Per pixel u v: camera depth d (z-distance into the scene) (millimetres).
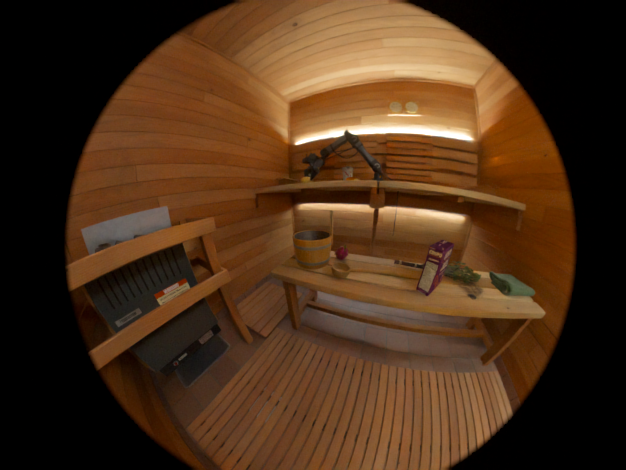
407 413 316
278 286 1262
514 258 412
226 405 345
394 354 628
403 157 912
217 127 628
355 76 766
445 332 574
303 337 790
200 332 488
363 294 516
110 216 230
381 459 164
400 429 260
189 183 584
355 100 940
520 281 326
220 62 400
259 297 1103
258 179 1089
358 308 1021
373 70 661
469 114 567
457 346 551
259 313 932
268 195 1188
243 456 160
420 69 510
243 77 608
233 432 245
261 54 474
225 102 596
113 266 149
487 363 345
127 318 201
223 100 577
